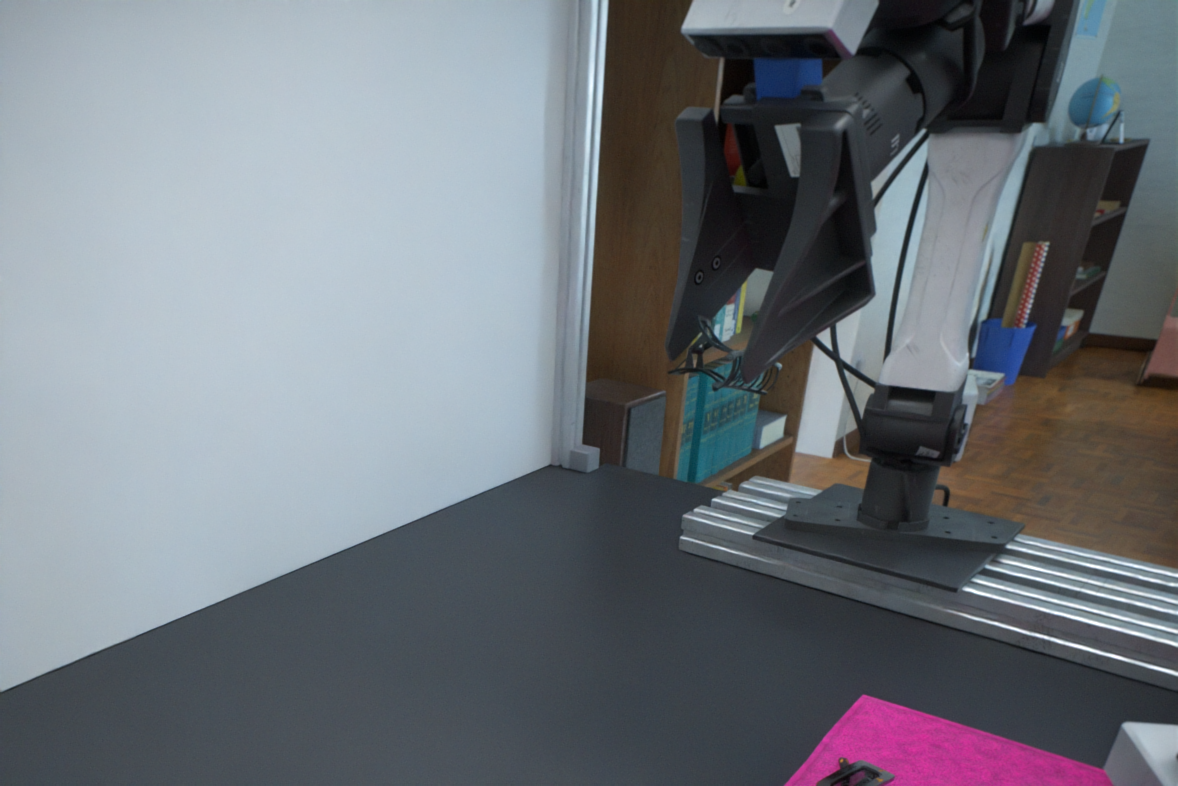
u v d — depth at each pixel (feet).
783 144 1.602
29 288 2.382
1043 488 11.545
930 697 2.570
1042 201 14.917
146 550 2.891
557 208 3.717
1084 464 12.238
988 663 2.714
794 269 1.608
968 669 2.689
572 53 3.452
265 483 3.135
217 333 2.813
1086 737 2.396
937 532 3.045
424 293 3.360
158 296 2.638
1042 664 2.703
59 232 2.388
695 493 3.921
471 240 3.438
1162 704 2.515
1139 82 15.856
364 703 2.609
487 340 3.684
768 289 1.646
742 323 8.007
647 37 6.087
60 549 2.685
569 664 2.763
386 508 3.595
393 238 3.173
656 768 2.327
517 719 2.525
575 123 3.571
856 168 1.518
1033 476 11.906
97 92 2.340
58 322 2.463
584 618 3.004
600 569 3.313
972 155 2.453
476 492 3.956
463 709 2.572
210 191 2.644
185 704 2.626
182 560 3.000
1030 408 14.409
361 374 3.276
